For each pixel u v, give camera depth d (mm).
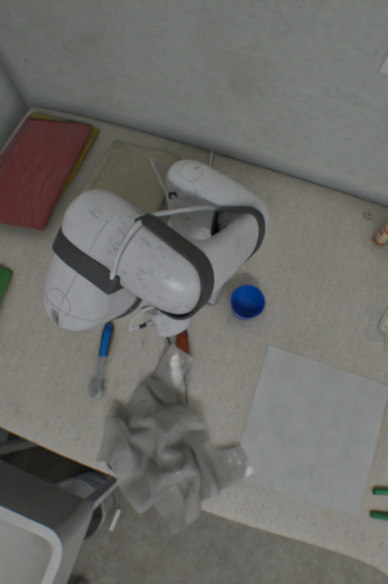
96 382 680
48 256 769
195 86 684
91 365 704
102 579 1340
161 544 1384
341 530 620
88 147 836
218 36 560
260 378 698
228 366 705
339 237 789
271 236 788
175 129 825
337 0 459
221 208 461
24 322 727
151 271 323
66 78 767
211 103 714
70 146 815
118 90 760
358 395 691
